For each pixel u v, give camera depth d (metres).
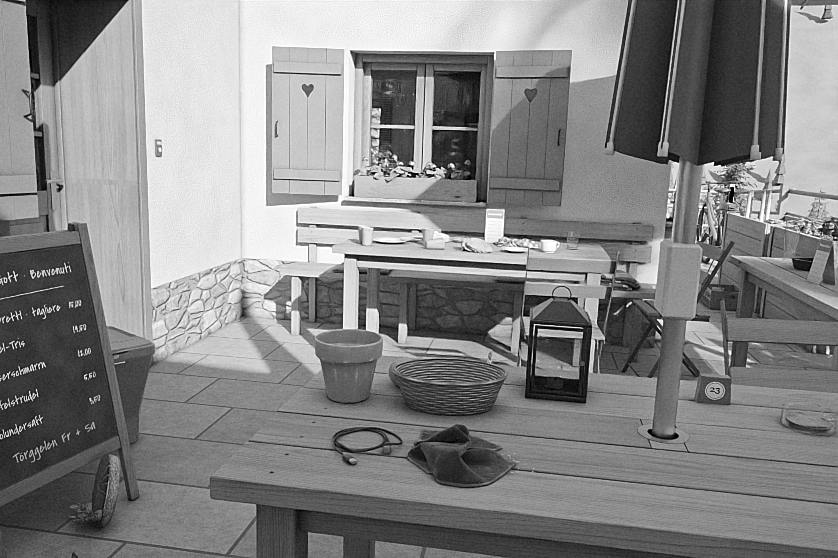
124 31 3.648
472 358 4.419
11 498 2.081
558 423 1.374
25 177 2.729
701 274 3.783
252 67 4.962
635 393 1.570
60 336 2.294
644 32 1.210
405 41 4.753
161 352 4.143
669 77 1.121
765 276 3.409
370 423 1.341
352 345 1.525
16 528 2.301
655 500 1.077
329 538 2.309
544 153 4.585
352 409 1.409
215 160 4.689
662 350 1.303
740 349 3.997
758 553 0.975
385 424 1.338
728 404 1.514
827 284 3.141
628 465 1.196
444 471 1.108
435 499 1.055
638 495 1.091
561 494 1.085
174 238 4.219
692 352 4.746
